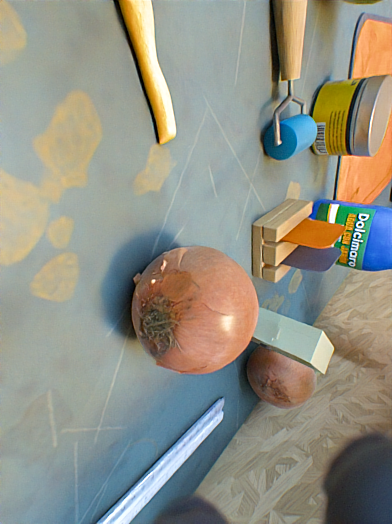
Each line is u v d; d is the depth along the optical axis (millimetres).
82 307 168
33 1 117
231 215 259
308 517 315
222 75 207
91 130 147
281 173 310
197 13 178
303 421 403
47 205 140
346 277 671
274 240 279
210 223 239
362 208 358
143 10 138
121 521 237
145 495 254
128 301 194
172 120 171
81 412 187
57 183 141
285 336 224
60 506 193
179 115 187
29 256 140
